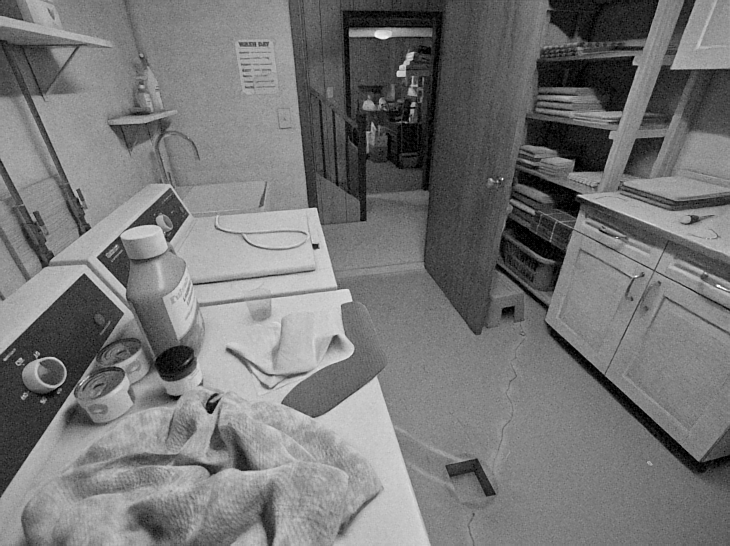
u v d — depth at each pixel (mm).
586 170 2279
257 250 1102
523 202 2454
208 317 834
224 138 2119
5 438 482
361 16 3718
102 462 429
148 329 623
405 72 5543
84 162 1240
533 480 1358
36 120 969
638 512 1248
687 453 1409
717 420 1223
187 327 670
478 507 1277
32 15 870
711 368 1225
